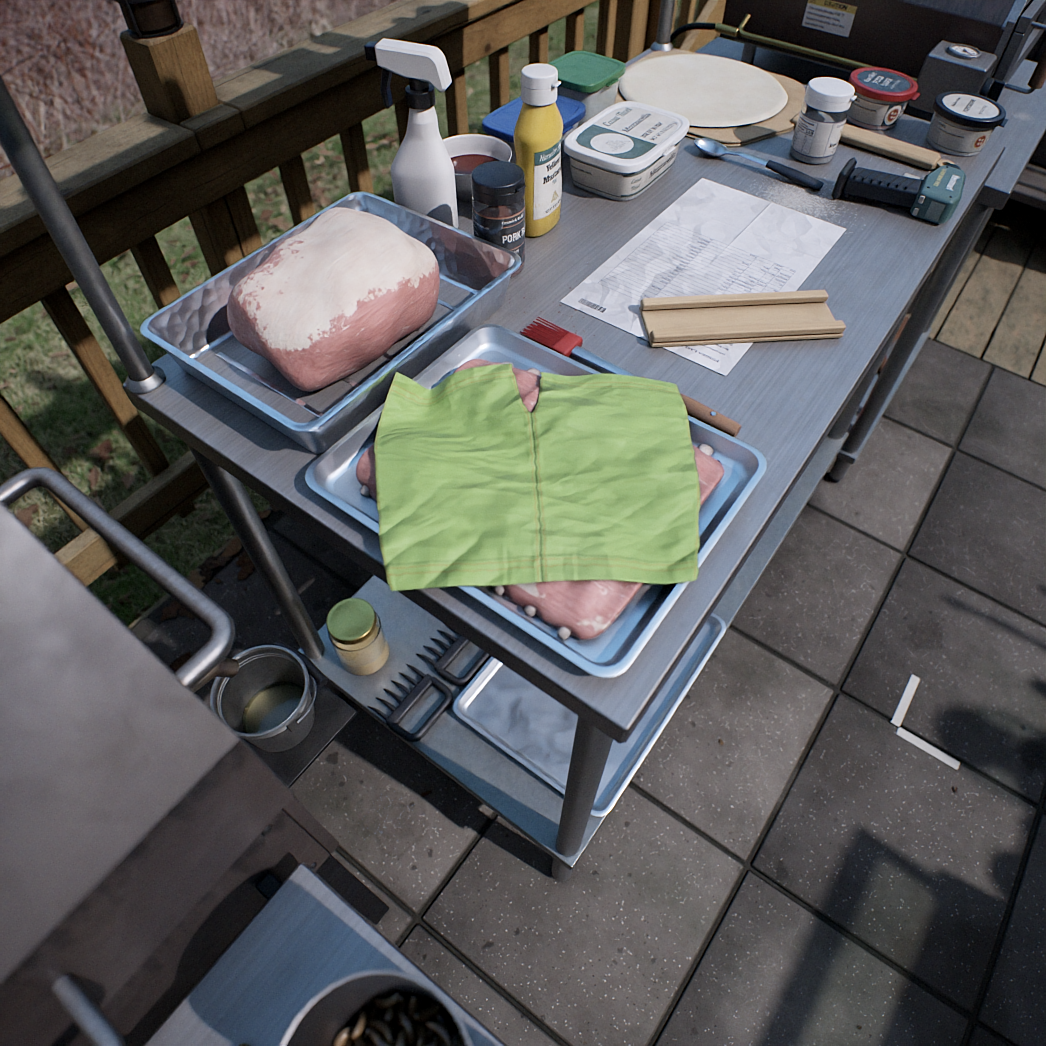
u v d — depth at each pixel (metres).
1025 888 1.251
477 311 0.768
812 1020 1.140
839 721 1.447
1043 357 2.114
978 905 1.236
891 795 1.356
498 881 1.274
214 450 0.696
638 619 0.578
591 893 1.261
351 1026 0.437
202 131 1.110
